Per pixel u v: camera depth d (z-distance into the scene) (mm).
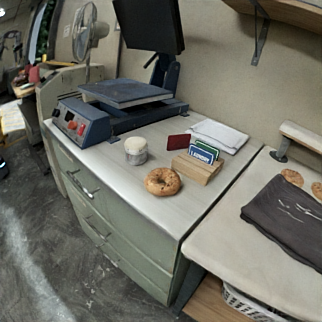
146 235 453
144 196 390
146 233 446
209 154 475
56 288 742
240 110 786
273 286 289
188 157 492
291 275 313
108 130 507
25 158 1434
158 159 508
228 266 307
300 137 575
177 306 716
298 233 363
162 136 617
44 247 900
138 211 359
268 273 309
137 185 410
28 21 1902
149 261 548
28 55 2160
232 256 325
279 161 675
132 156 441
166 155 532
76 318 662
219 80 763
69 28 1086
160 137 609
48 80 713
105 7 810
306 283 301
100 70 978
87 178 513
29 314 494
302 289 290
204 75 785
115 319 753
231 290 595
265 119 748
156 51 602
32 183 1245
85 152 454
